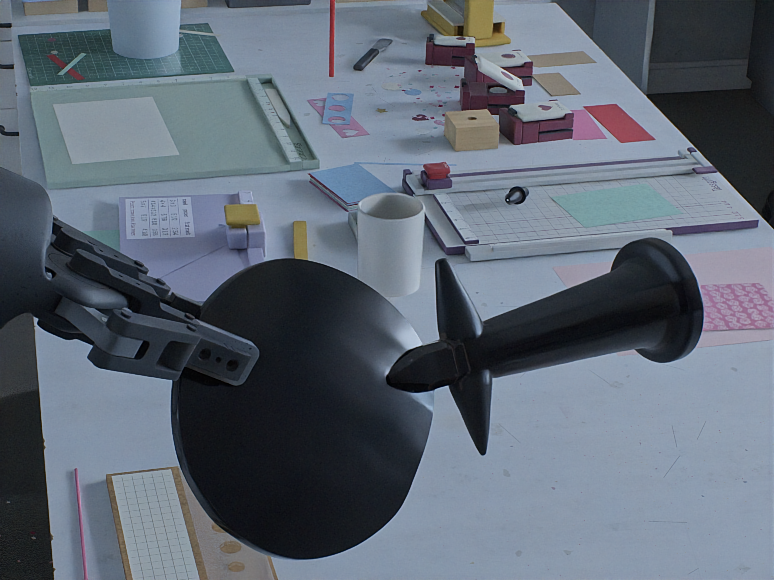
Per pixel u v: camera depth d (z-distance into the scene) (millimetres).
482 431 938
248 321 856
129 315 754
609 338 970
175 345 791
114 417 1710
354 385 892
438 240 2072
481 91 2457
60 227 847
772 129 4889
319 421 873
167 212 2113
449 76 2591
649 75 5089
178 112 2409
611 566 1511
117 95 2461
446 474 1634
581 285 979
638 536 1552
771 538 1554
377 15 2838
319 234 2093
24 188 764
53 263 777
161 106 2427
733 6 5059
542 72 2616
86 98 2447
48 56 2616
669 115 4966
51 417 1707
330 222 2124
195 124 2370
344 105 2471
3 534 3076
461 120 2339
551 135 2370
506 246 2033
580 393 1773
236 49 2674
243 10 2844
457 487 1615
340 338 891
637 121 2448
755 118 4962
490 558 1517
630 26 4684
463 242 2048
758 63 5033
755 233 2126
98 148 2286
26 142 2326
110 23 2623
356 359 895
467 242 2044
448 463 1651
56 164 2237
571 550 1531
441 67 2625
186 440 824
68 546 1517
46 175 2206
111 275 788
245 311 856
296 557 856
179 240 2045
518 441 1689
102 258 817
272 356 861
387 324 915
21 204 756
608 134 2401
